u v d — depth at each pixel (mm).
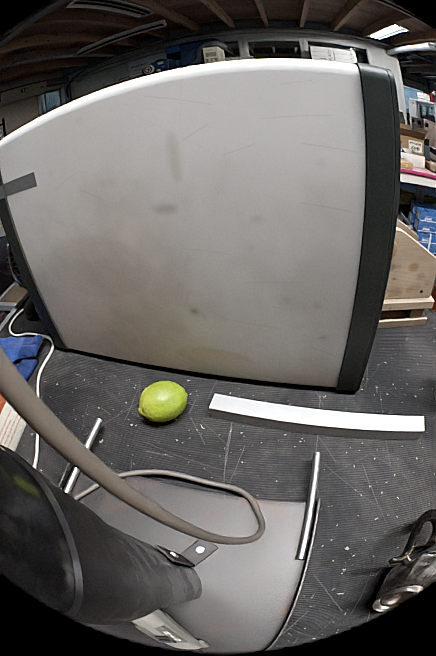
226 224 319
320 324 365
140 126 270
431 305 479
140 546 154
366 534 250
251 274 348
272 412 396
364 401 412
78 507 106
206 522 290
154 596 108
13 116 3533
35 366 531
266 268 339
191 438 404
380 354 476
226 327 407
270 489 331
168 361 484
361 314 337
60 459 376
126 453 389
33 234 397
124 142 284
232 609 183
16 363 533
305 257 318
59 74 4308
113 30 2818
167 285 389
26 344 551
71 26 1891
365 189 255
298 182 271
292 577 214
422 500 260
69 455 61
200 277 369
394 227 265
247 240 324
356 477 321
